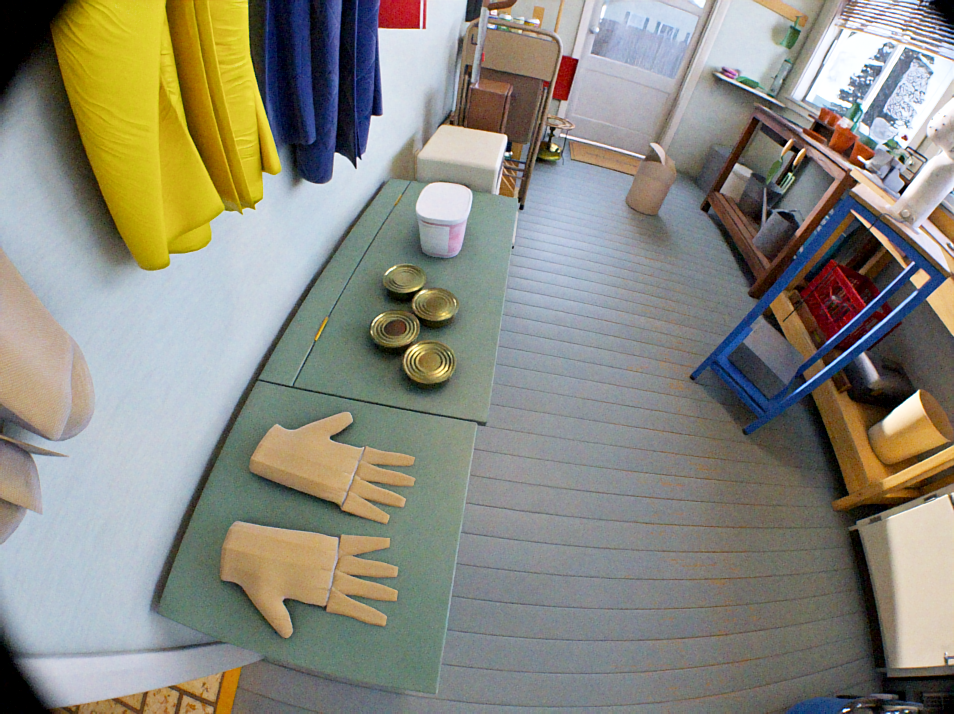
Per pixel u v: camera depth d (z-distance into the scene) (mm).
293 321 635
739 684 708
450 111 1688
